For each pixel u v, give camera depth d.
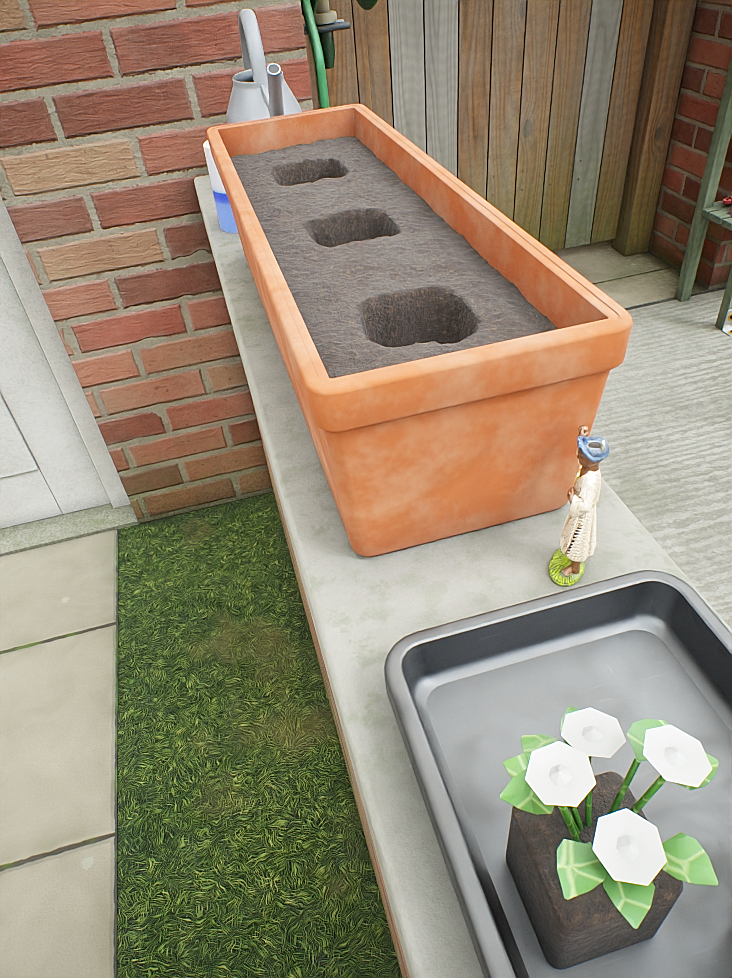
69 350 1.350
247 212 0.588
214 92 1.137
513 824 0.291
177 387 1.461
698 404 1.826
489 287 0.512
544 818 0.283
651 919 0.273
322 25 1.369
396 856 0.336
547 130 2.227
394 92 2.038
